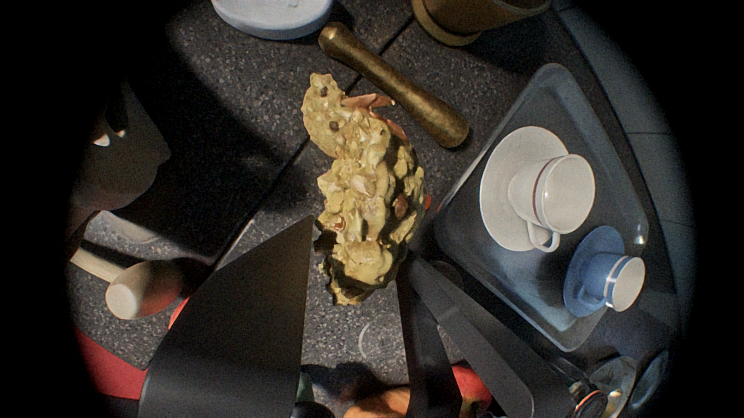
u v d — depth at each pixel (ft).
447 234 0.964
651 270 1.497
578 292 1.242
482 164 0.946
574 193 0.893
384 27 0.744
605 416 1.558
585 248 1.173
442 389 0.309
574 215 0.879
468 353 0.262
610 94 1.028
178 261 0.747
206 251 0.764
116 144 0.402
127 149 0.434
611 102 1.058
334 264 0.272
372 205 0.227
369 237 0.244
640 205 1.189
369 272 0.247
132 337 0.753
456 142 0.807
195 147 0.688
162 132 0.653
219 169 0.721
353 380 1.029
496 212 0.970
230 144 0.713
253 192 0.763
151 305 0.580
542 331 1.176
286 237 0.247
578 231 1.181
